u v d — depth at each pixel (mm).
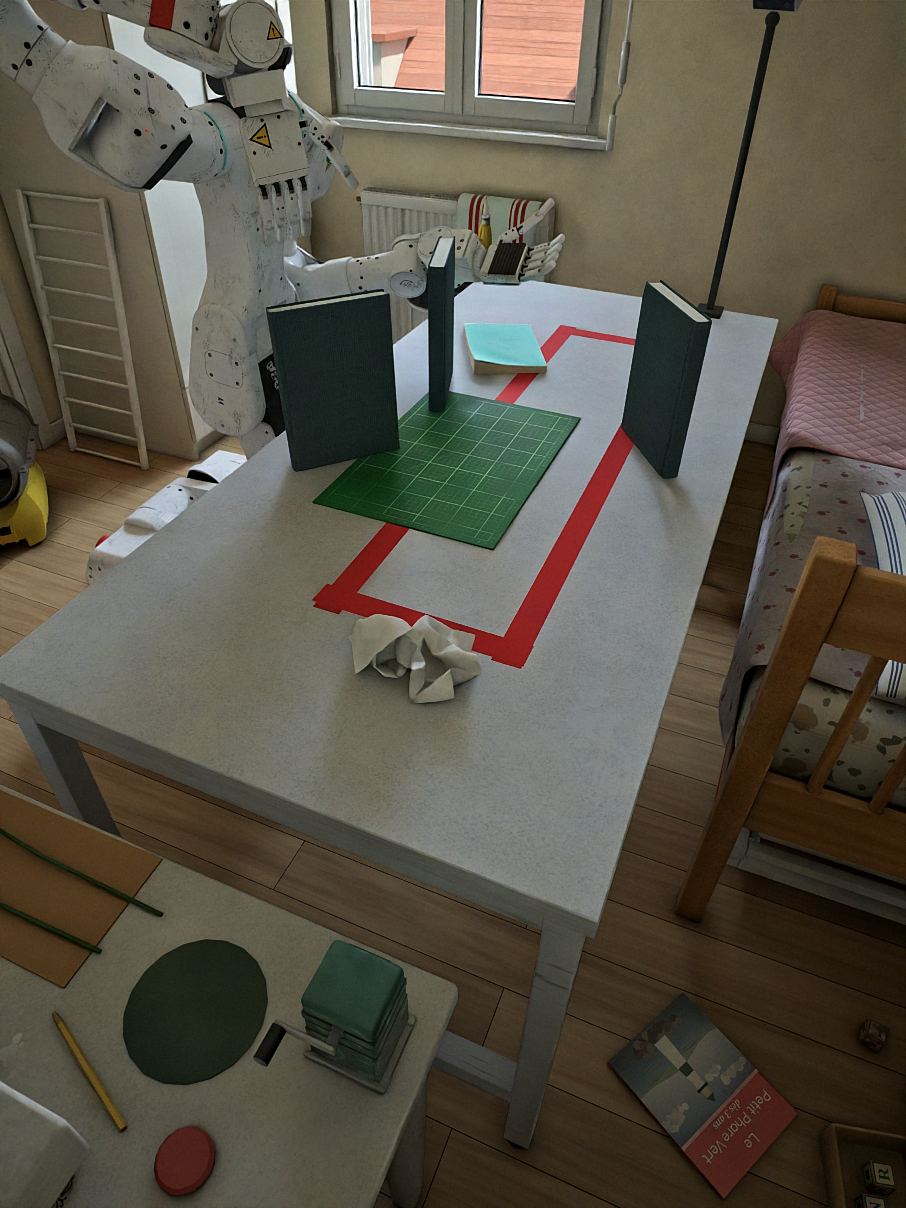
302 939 773
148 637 974
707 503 1228
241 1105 659
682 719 1877
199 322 1422
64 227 2386
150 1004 720
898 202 2337
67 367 2749
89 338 2624
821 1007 1362
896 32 2107
